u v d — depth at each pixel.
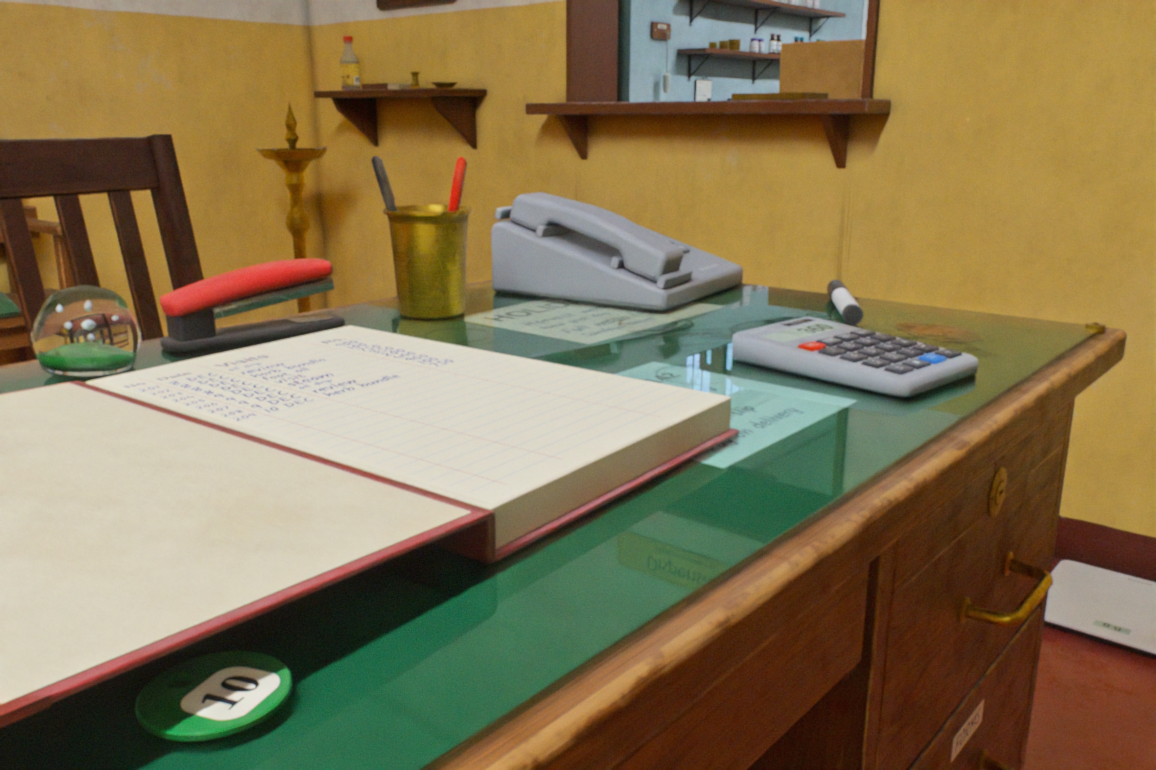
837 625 0.529
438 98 2.891
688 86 5.278
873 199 2.259
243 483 0.413
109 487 0.405
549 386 0.570
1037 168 2.021
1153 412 1.972
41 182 1.363
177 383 0.578
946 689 0.713
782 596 0.398
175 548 0.346
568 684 0.320
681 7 5.110
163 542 0.351
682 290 0.926
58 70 2.855
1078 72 1.938
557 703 0.310
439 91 2.826
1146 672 1.709
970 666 0.753
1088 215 1.977
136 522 0.369
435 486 0.417
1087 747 1.507
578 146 2.743
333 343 0.679
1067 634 1.835
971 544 0.699
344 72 3.169
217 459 0.443
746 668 0.452
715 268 1.012
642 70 4.949
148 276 1.497
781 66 2.733
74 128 2.916
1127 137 1.905
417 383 0.577
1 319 2.477
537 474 0.430
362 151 3.406
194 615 0.298
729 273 1.017
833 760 0.616
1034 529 0.837
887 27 2.160
